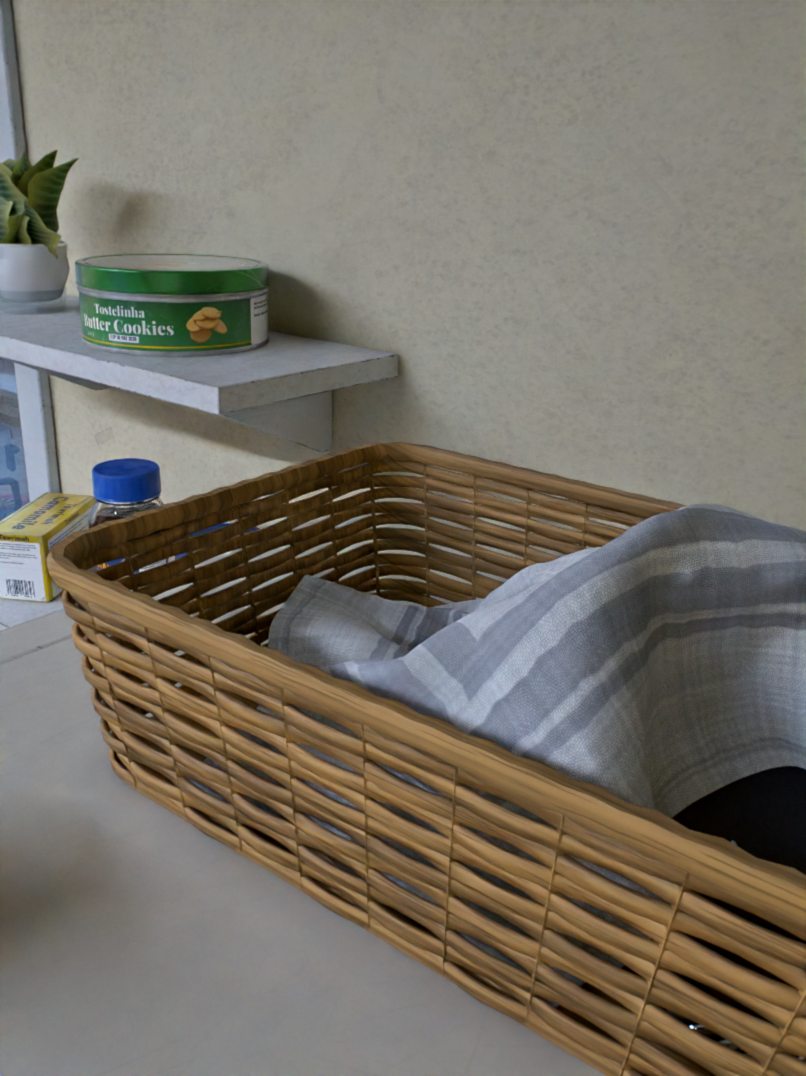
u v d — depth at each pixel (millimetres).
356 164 787
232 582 598
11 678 479
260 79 829
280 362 753
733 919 224
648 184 637
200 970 309
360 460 527
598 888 247
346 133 785
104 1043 282
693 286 636
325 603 491
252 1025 290
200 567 447
